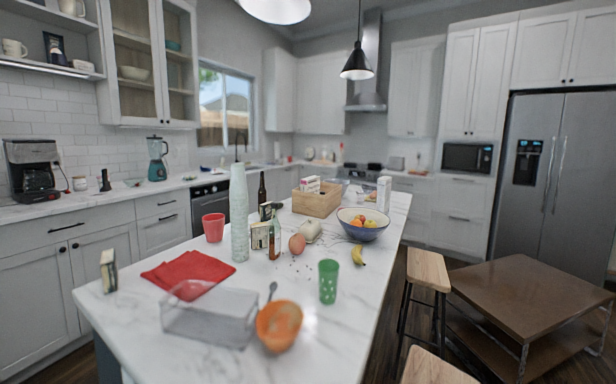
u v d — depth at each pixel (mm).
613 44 2102
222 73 3283
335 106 3918
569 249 2256
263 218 1291
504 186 2465
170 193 2053
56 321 1469
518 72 2460
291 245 942
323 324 620
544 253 2356
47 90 1713
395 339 1789
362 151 4076
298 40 4500
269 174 3328
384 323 1939
